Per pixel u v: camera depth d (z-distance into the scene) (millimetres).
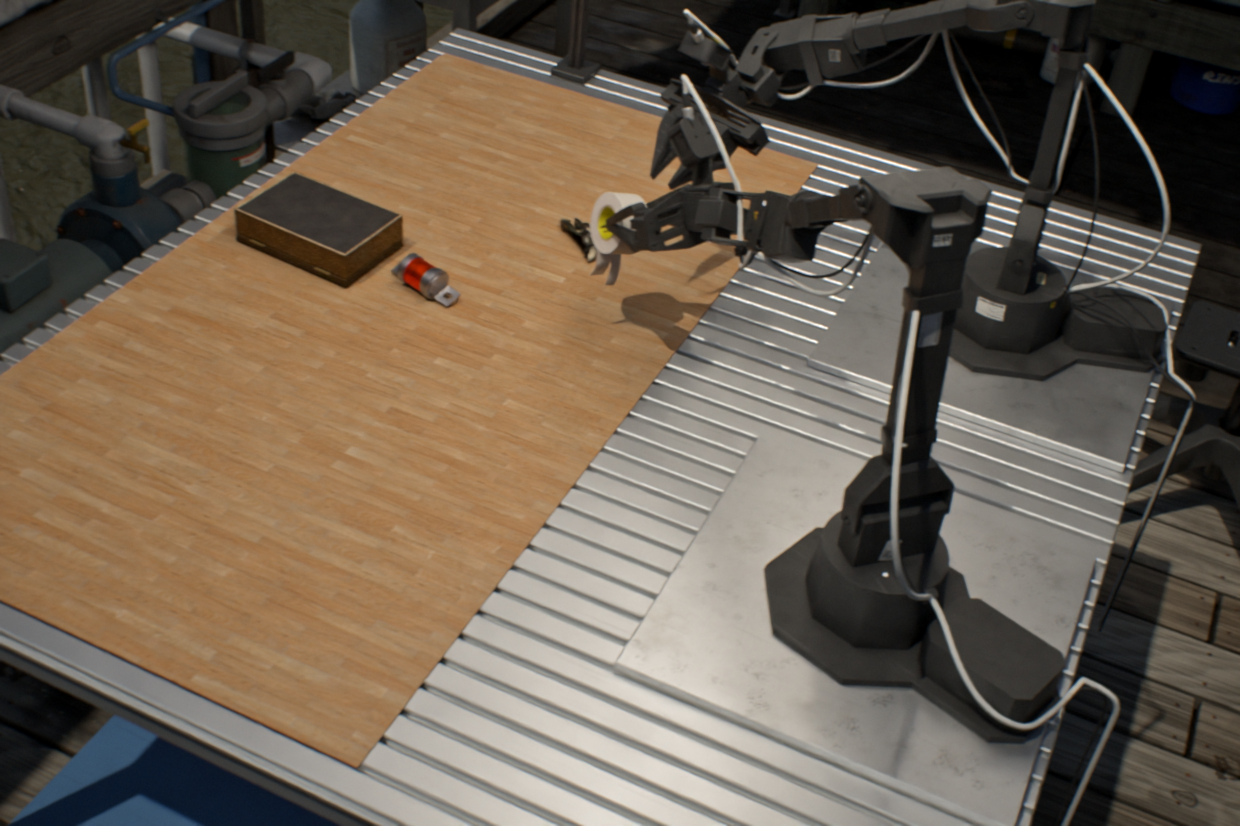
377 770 1293
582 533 1543
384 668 1379
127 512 1512
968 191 1247
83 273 2289
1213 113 4364
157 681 1349
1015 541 1568
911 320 1256
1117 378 1812
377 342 1767
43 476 1543
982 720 1362
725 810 1288
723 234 1593
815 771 1328
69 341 1723
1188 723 2532
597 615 1455
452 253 1929
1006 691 1333
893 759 1331
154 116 2880
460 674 1383
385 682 1366
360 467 1593
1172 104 4404
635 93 2324
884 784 1332
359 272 1860
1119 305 1840
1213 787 2429
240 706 1332
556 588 1493
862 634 1409
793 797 1304
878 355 1810
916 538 1405
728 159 1581
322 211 1891
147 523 1502
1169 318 1925
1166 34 4117
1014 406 1751
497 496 1574
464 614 1439
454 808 1271
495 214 2011
